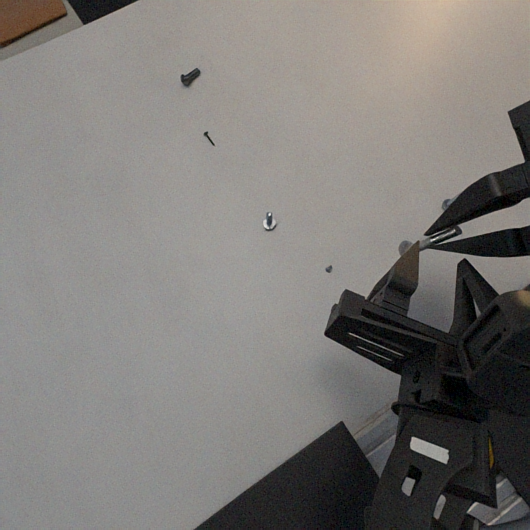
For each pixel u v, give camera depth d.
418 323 0.226
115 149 0.600
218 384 0.495
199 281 0.536
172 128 0.611
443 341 0.222
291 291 0.532
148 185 0.581
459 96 0.628
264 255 0.548
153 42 0.663
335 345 0.510
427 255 0.547
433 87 0.634
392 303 0.230
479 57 0.651
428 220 0.563
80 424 0.482
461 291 0.275
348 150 0.598
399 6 0.685
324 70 0.645
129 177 0.585
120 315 0.522
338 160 0.593
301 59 0.652
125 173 0.587
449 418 0.190
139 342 0.512
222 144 0.602
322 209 0.569
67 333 0.515
